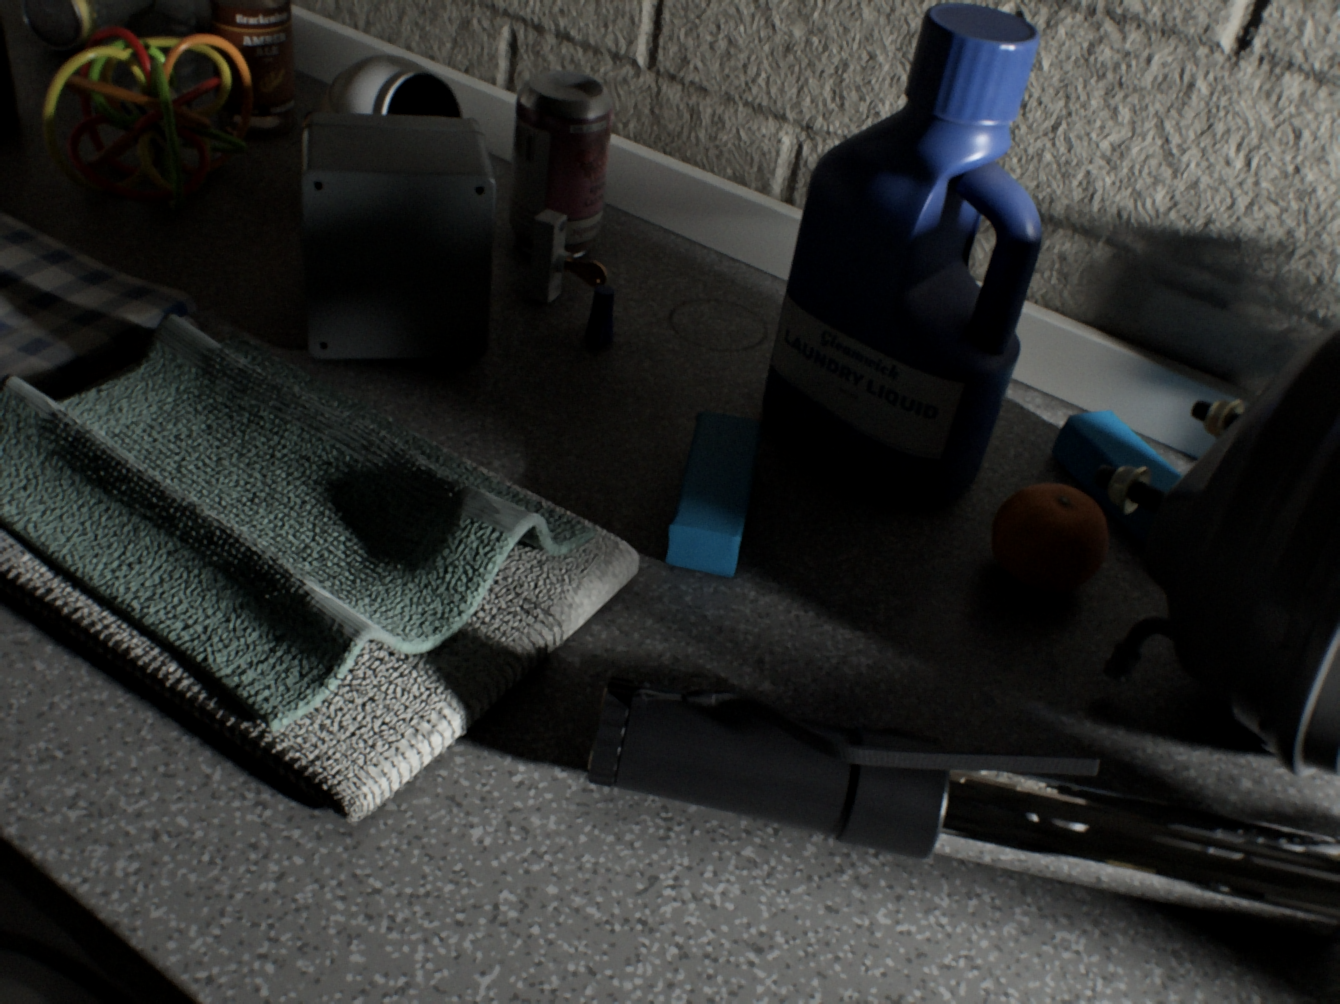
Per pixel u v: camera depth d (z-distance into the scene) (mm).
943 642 654
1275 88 708
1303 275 744
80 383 721
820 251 699
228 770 539
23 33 1111
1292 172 723
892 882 536
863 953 508
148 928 480
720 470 694
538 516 601
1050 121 786
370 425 688
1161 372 802
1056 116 783
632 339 843
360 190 717
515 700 589
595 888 516
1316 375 531
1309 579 506
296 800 532
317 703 539
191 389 683
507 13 982
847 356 712
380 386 768
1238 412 663
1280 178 728
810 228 702
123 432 658
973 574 699
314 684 541
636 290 894
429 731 544
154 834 511
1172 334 803
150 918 483
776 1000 488
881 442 722
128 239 864
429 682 563
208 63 1109
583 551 638
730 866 533
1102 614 686
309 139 739
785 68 871
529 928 499
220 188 936
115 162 929
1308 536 507
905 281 680
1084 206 798
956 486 733
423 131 767
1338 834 587
